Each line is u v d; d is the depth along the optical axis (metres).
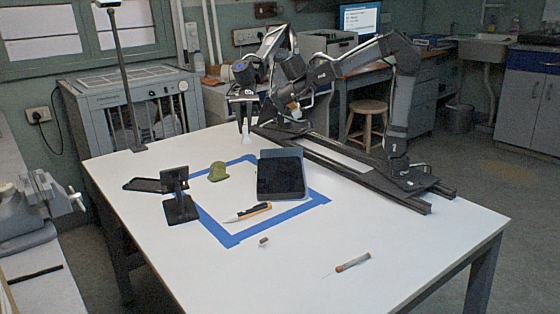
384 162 1.365
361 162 1.432
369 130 2.915
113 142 1.957
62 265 0.837
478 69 3.682
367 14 3.228
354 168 1.394
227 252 0.987
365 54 1.102
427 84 3.240
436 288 0.930
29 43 1.979
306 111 2.886
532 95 2.854
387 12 3.610
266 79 2.283
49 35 2.037
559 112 2.786
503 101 3.066
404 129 1.145
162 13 2.333
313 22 3.106
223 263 0.949
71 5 2.047
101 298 1.852
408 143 3.330
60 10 2.020
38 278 0.814
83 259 2.123
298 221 1.102
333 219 1.104
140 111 2.002
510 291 1.795
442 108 4.087
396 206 1.154
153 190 1.298
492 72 3.589
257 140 1.675
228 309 0.815
